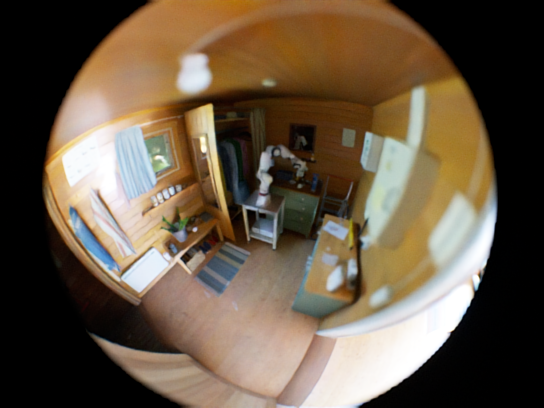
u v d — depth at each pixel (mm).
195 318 989
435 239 202
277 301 1291
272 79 766
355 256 934
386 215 461
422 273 208
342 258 939
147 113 861
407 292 238
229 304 1229
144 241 1142
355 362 420
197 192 1866
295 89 1060
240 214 2702
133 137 779
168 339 620
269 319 1093
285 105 1665
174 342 619
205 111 1125
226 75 615
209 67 444
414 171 305
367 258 782
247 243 2080
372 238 547
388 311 268
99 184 559
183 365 303
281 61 456
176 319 900
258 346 801
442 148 191
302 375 445
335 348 675
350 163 1650
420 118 280
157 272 1248
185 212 1725
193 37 169
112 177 702
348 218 1878
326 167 1855
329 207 2139
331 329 660
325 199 2109
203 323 958
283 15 126
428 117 239
